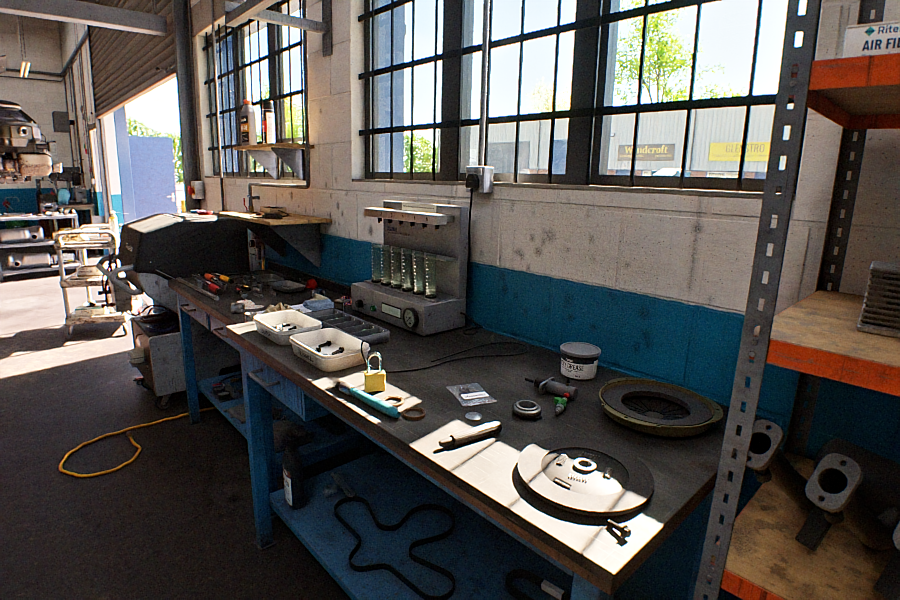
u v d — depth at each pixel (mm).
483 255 1785
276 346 1553
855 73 561
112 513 2073
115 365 3709
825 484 721
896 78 533
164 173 9083
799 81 602
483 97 1650
